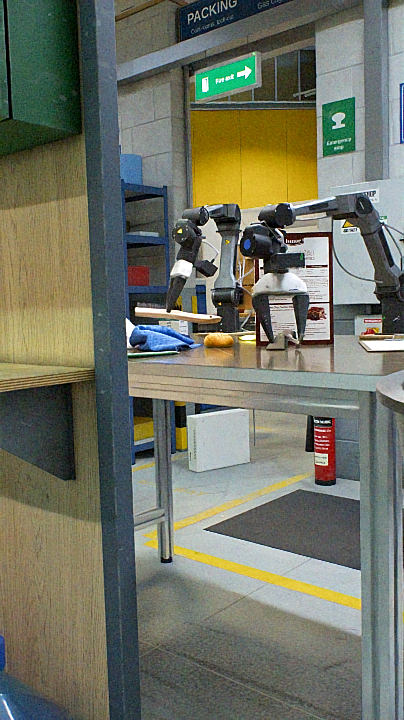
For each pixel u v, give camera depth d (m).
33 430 1.120
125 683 1.126
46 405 1.138
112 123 1.068
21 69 1.003
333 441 3.708
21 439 1.103
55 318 1.178
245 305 7.308
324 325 1.713
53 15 1.043
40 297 1.201
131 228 4.800
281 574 2.531
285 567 2.596
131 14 4.625
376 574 1.052
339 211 1.725
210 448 4.122
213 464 4.141
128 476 1.117
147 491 3.706
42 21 1.028
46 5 1.033
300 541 2.851
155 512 2.609
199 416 4.090
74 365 1.154
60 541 1.221
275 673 1.861
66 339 1.163
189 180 4.588
